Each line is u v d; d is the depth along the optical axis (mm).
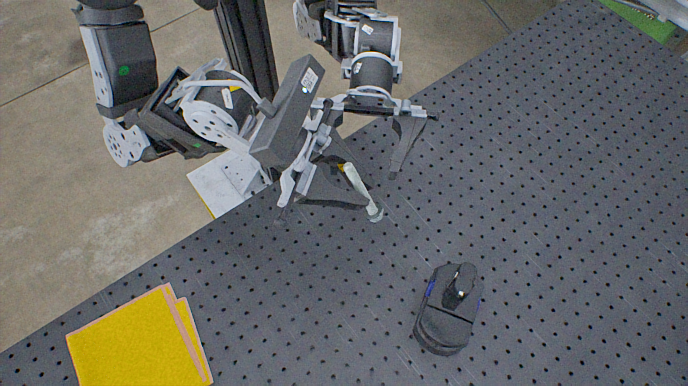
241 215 773
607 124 871
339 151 531
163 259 736
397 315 699
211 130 460
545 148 844
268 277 724
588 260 745
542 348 680
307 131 499
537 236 763
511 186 806
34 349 670
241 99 460
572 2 1025
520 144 848
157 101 491
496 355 675
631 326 697
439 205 787
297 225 766
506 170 821
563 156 837
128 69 550
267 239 754
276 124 416
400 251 747
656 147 849
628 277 733
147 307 696
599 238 763
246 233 758
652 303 714
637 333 698
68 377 653
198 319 693
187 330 683
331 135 531
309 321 693
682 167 829
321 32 711
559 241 759
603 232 768
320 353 672
